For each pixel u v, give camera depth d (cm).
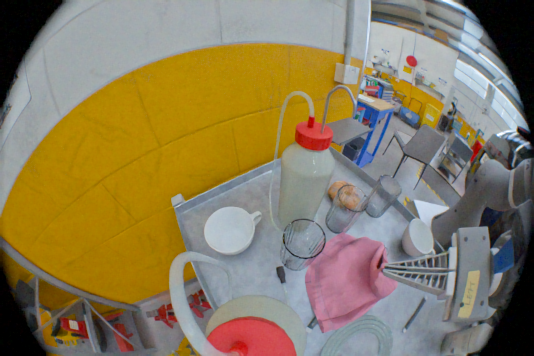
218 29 21.3
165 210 45.2
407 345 10.8
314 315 21.1
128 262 47.0
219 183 52.1
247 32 24.6
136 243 44.8
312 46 34.3
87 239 28.9
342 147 87.4
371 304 19.6
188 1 13.1
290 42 30.9
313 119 18.4
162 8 11.6
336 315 20.2
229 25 21.6
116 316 53.5
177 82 25.5
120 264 44.5
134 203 36.3
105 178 26.5
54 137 11.0
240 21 21.8
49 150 10.8
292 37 29.9
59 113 9.8
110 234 35.2
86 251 29.9
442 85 163.7
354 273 23.3
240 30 23.6
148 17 11.5
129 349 39.3
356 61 46.2
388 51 254.4
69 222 21.7
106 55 11.6
